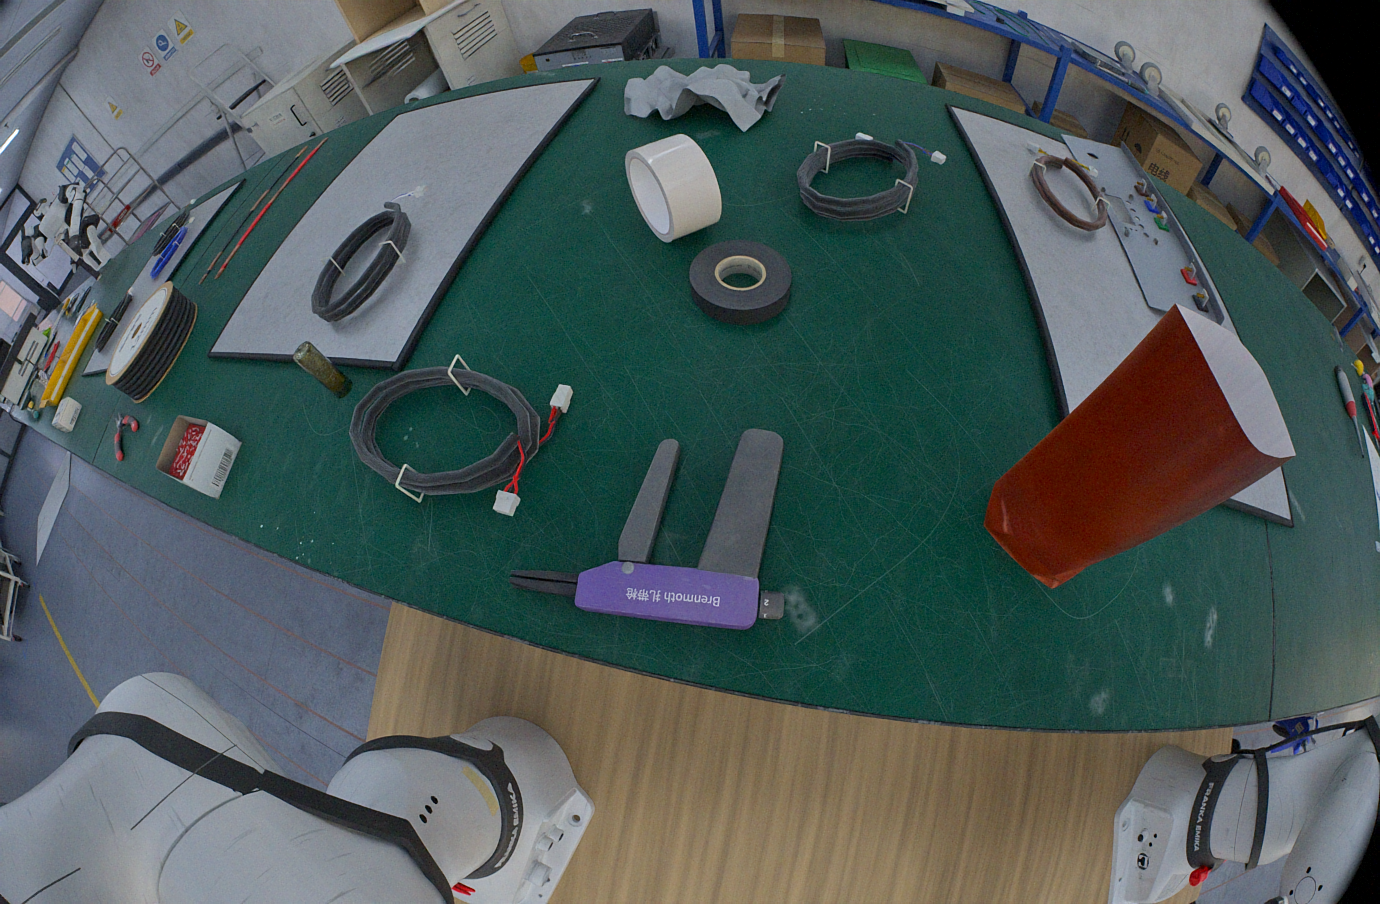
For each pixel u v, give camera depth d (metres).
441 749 0.315
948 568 0.289
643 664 0.305
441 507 0.370
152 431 0.523
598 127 0.536
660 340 0.388
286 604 1.291
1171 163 0.869
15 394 1.186
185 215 0.852
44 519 2.066
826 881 0.365
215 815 0.122
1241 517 0.227
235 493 0.427
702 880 0.387
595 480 0.355
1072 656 0.248
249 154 2.637
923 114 0.471
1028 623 0.264
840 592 0.299
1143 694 0.220
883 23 1.372
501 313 0.431
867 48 1.381
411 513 0.373
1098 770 0.329
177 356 0.575
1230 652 0.197
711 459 0.345
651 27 1.660
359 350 0.441
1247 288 0.290
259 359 0.486
